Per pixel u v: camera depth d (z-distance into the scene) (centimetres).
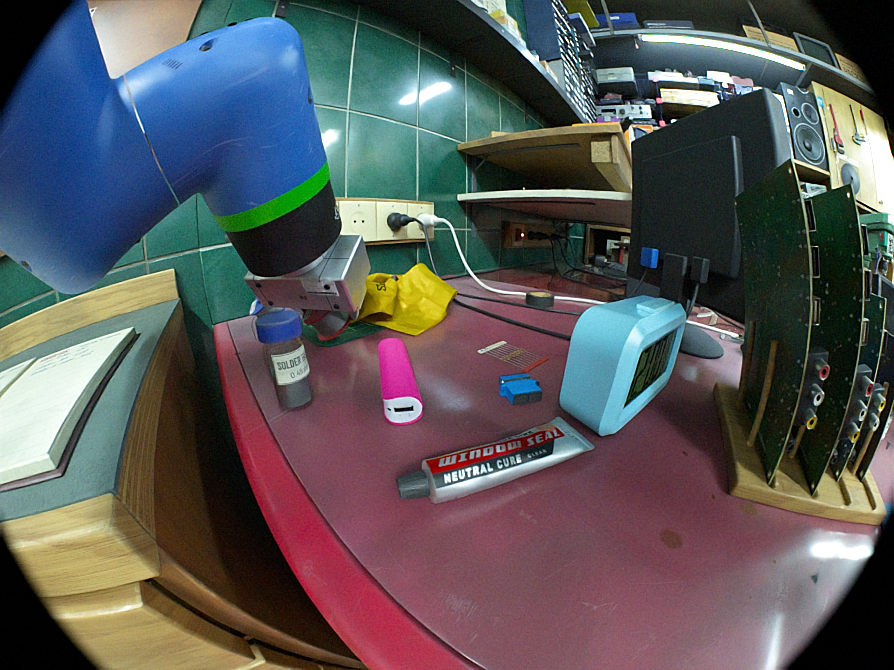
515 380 22.0
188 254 32.1
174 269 30.2
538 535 9.8
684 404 17.6
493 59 62.0
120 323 19.6
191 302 34.1
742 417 12.5
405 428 17.8
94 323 19.4
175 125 6.9
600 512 10.4
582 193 51.4
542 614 6.1
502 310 44.7
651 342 13.7
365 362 27.1
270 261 18.3
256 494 11.4
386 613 6.4
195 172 9.9
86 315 17.9
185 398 20.9
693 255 25.7
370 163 53.1
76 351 9.2
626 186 63.1
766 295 10.1
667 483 10.9
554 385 22.7
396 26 43.5
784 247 6.8
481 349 29.9
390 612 6.5
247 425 16.3
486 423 18.3
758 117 9.8
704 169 20.5
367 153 51.8
